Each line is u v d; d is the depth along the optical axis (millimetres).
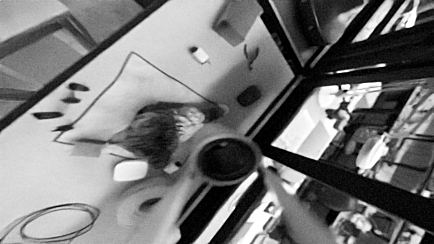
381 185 284
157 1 305
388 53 418
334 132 1019
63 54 594
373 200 277
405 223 1695
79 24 338
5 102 698
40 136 269
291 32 530
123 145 200
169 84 359
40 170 281
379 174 2458
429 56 317
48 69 584
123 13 830
